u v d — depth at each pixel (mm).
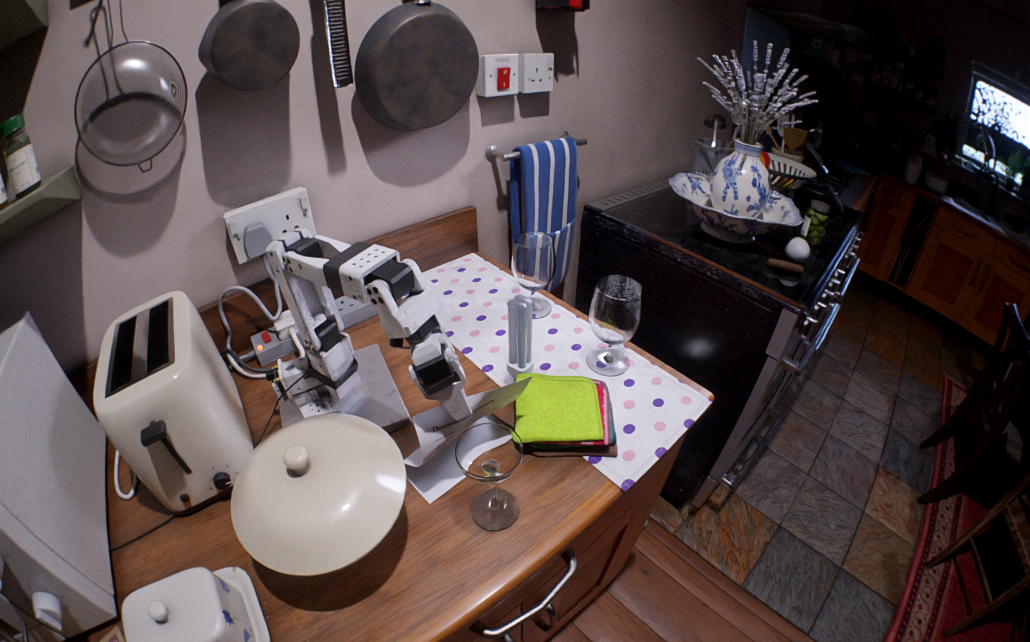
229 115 508
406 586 381
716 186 962
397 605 363
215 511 422
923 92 1879
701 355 1031
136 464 339
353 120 655
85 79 314
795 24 1473
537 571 416
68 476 308
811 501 1329
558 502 470
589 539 580
